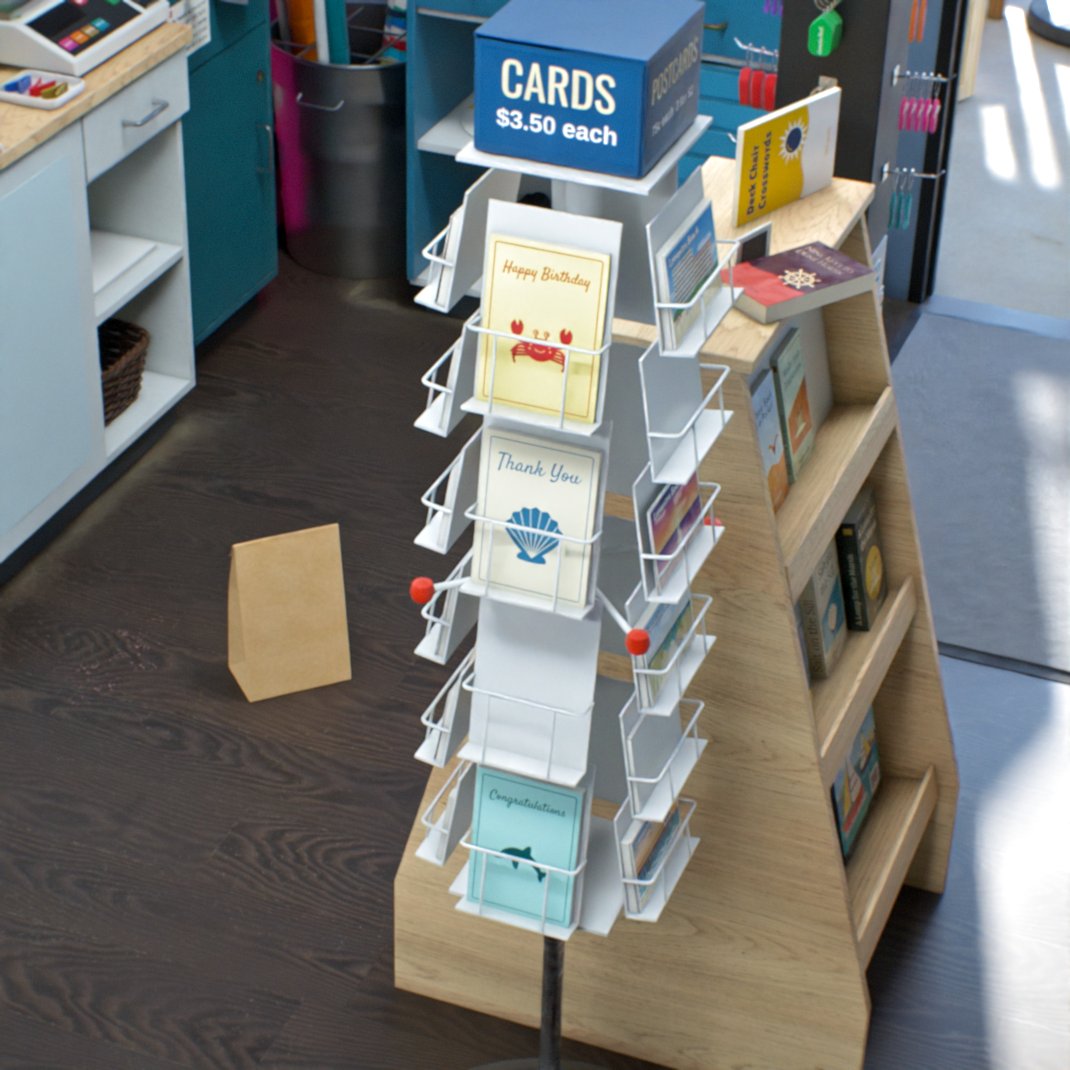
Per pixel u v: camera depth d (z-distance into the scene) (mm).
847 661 3421
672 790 2797
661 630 2721
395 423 5028
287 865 3837
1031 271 5709
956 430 5046
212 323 5167
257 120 5154
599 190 2497
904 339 5392
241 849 3867
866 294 3355
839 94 3223
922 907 3790
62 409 4427
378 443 4957
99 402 4554
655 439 2546
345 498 4774
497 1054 3496
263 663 4181
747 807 3198
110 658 4298
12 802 3952
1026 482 4875
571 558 2590
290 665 4204
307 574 4158
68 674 4255
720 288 2588
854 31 3364
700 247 2523
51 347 4342
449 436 4989
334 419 5036
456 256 2508
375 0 5682
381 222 5508
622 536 2812
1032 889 3832
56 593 4467
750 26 4782
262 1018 3546
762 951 3311
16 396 4265
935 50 5245
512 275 2468
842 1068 3362
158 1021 3536
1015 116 6505
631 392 2719
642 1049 3485
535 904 2848
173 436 4961
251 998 3581
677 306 2439
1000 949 3712
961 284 5641
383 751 4091
